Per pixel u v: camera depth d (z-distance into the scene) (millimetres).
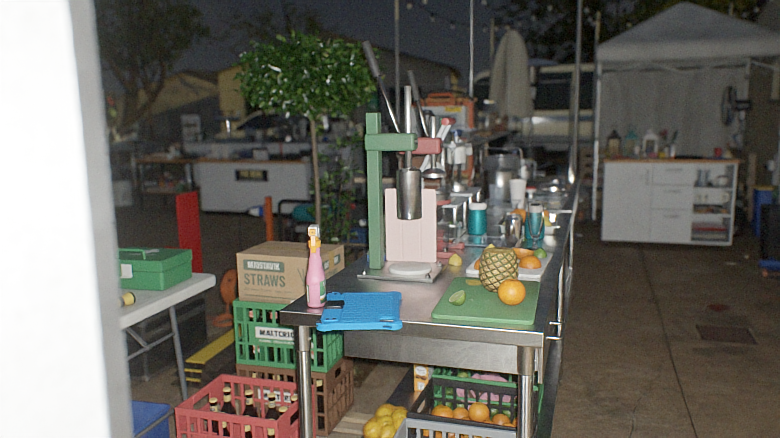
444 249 2318
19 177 538
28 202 548
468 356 1708
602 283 5227
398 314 1641
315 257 1767
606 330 4151
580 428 2912
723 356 3706
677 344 3894
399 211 2054
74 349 602
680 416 3012
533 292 1836
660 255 6140
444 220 3041
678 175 6221
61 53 576
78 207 600
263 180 8650
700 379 3406
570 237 4718
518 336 1565
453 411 2393
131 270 2554
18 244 540
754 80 8662
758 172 8251
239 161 8677
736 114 8908
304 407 1814
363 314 1645
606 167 6404
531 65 9822
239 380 2545
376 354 1789
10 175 530
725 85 8828
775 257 5817
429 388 2420
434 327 1627
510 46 8067
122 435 663
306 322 1735
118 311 650
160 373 3589
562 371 3529
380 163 2082
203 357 3465
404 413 2424
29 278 551
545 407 2575
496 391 2378
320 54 3125
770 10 8014
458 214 3201
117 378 653
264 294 2610
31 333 555
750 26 7165
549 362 3019
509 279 1721
